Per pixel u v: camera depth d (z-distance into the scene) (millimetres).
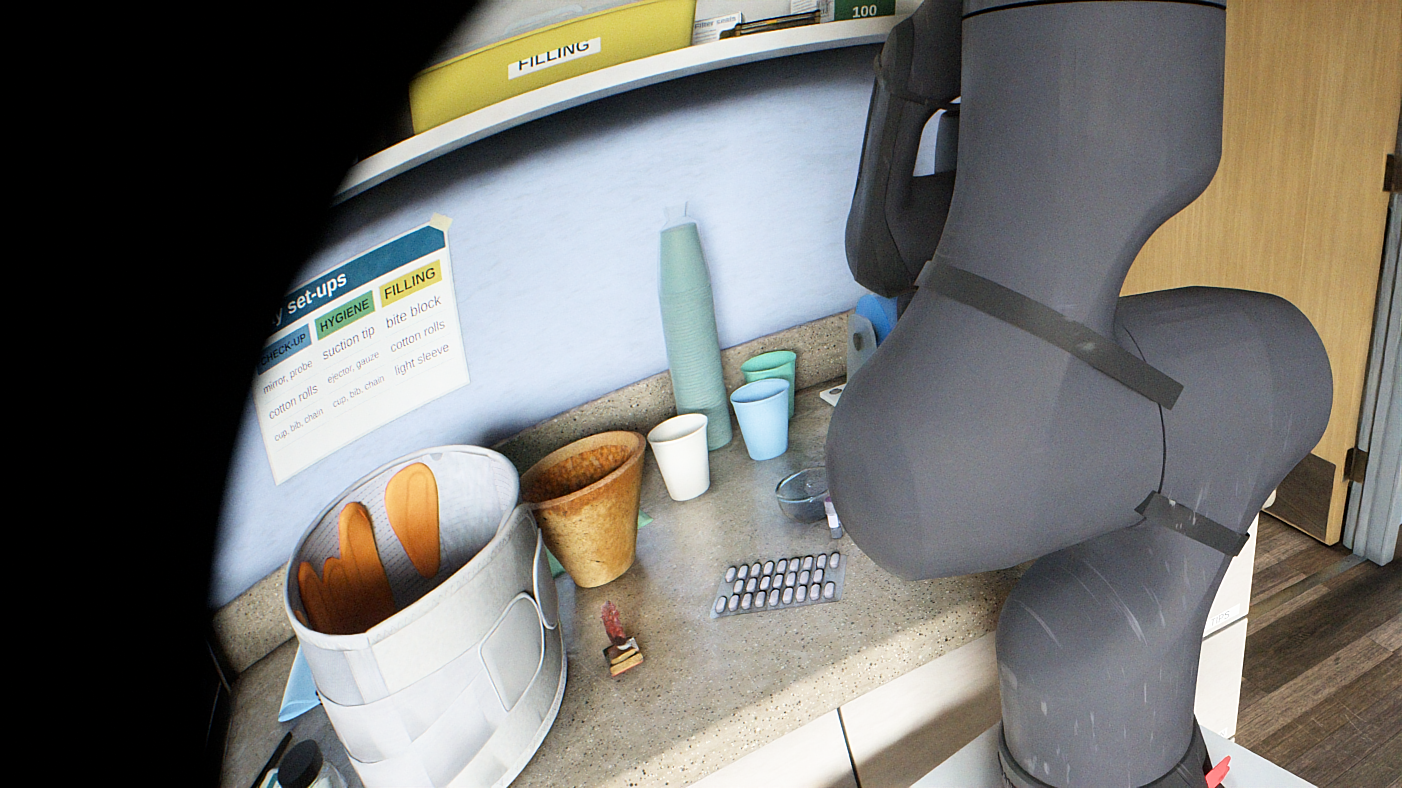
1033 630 459
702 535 811
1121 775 494
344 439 626
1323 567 2524
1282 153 2059
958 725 829
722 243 911
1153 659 454
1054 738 476
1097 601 457
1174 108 295
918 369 324
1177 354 378
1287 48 1873
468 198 616
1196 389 382
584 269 789
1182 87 291
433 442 735
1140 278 2626
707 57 540
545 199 697
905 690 760
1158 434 376
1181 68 286
